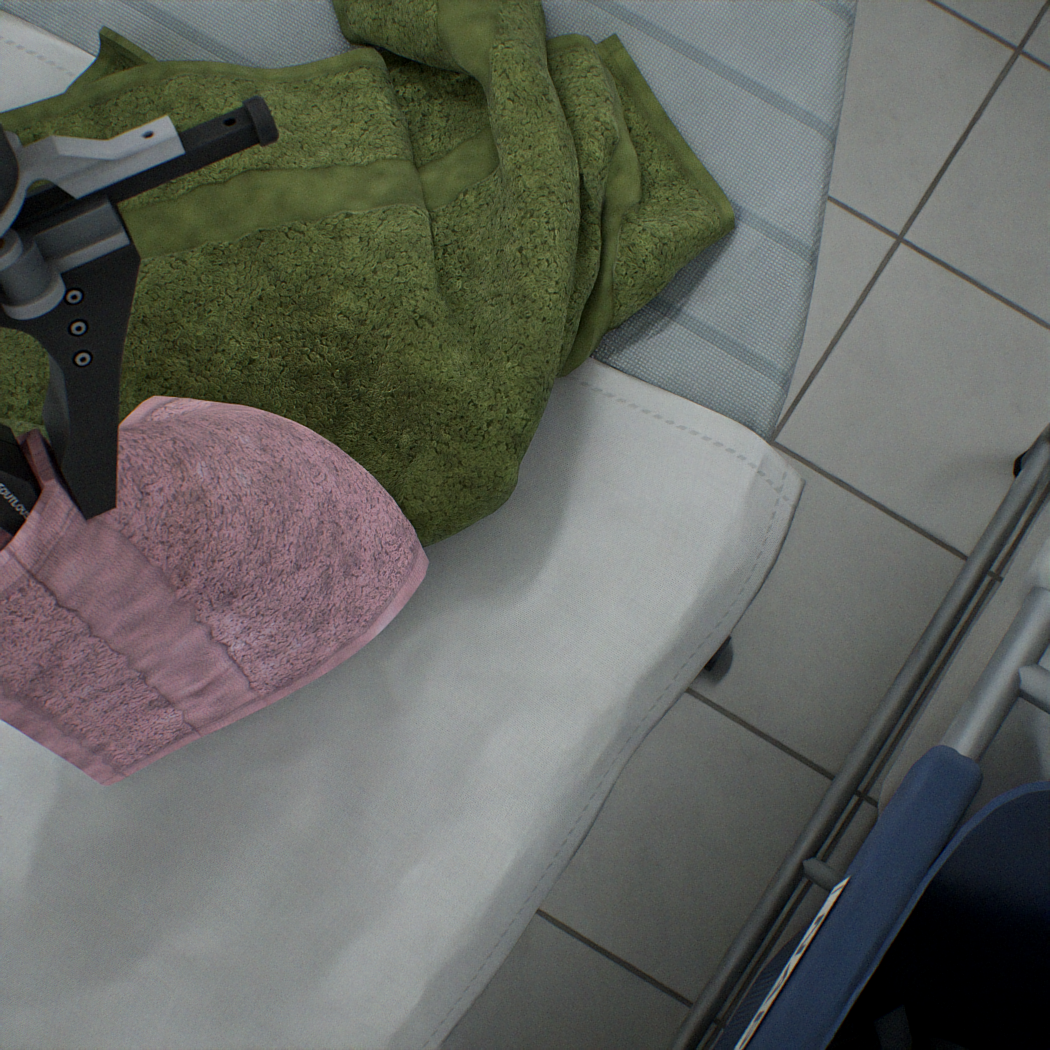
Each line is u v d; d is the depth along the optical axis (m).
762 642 1.788
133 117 0.912
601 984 1.723
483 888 0.863
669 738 1.769
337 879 0.866
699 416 0.908
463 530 0.899
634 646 0.887
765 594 1.797
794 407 1.834
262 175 0.892
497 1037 1.713
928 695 1.779
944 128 1.894
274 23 0.951
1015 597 1.388
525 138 0.879
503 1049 1.711
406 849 0.869
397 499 0.867
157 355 0.893
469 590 0.893
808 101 0.945
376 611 0.849
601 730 0.880
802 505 1.814
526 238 0.871
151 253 0.900
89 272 0.590
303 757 0.877
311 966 0.858
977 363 1.844
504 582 0.894
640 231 0.902
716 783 1.761
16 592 0.638
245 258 0.891
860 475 1.821
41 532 0.630
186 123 0.904
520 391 0.859
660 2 0.955
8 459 0.627
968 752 0.952
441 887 0.864
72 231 0.583
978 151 1.889
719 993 1.626
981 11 1.920
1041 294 1.859
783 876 1.647
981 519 1.813
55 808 0.871
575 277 0.894
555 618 0.891
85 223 0.583
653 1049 1.712
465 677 0.885
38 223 0.584
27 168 0.573
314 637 0.826
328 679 0.884
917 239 1.869
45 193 0.589
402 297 0.870
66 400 0.614
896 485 1.819
